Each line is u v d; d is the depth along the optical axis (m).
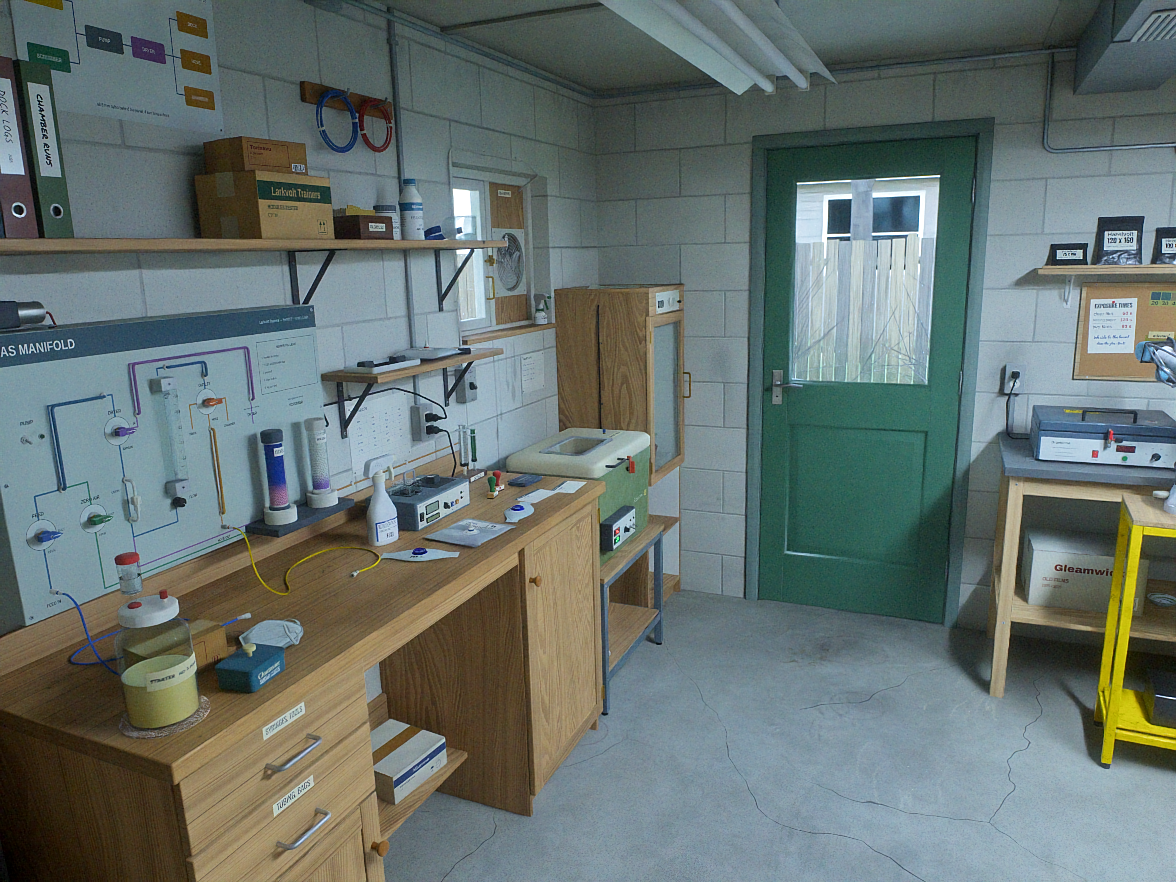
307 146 2.119
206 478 1.763
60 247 1.328
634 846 2.287
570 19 2.556
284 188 1.796
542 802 2.486
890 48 3.023
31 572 1.429
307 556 2.064
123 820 1.325
